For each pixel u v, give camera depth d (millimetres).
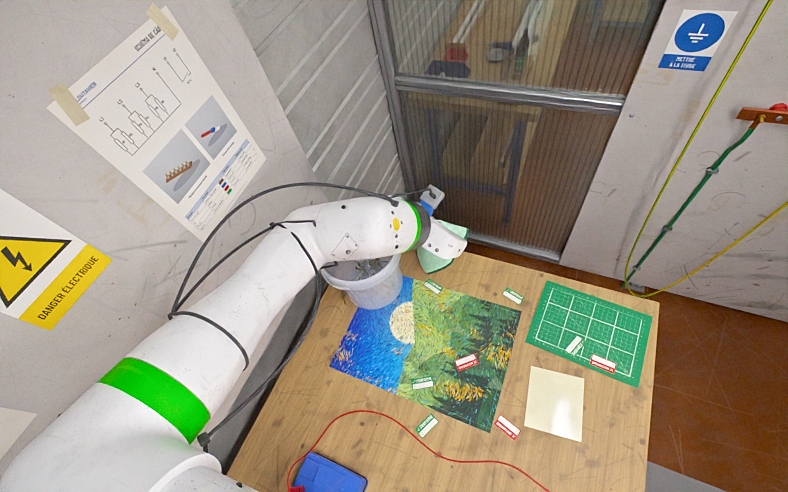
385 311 976
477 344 894
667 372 1557
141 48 495
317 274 546
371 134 1380
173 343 429
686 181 1183
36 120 416
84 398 381
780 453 1361
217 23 587
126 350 584
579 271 1854
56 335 488
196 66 572
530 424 788
